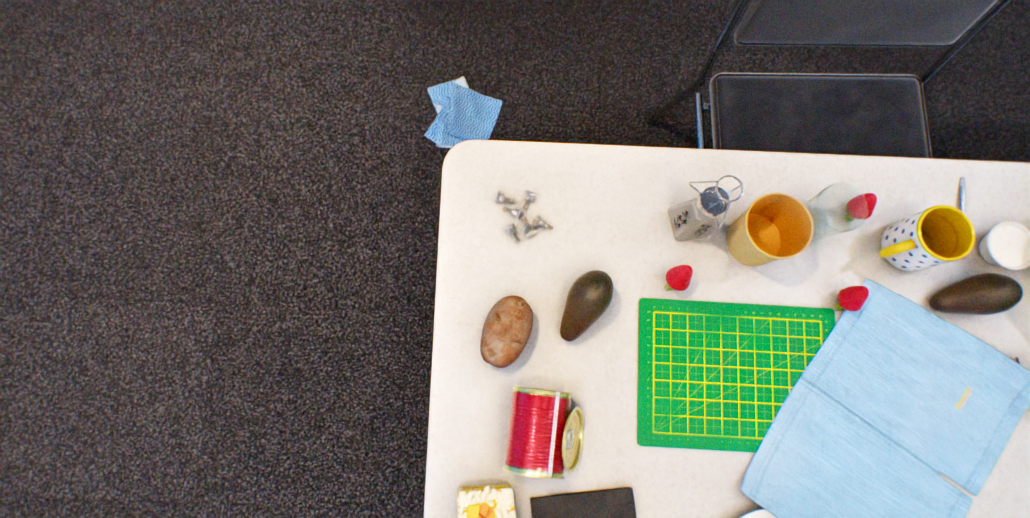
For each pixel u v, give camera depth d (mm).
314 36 1908
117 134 1844
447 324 1018
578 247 1043
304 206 1813
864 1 1193
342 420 1707
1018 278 1044
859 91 1408
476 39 1914
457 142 1845
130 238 1789
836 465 982
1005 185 1073
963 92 1905
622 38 1921
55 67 1879
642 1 1944
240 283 1770
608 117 1875
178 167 1828
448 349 1010
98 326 1743
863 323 1024
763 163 1074
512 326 961
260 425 1702
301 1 1928
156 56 1889
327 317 1757
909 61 1921
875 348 1017
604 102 1883
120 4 1918
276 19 1916
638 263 1040
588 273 980
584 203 1057
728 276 1038
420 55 1902
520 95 1883
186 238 1791
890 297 1033
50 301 1754
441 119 1841
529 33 1920
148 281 1768
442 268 1034
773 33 1275
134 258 1779
